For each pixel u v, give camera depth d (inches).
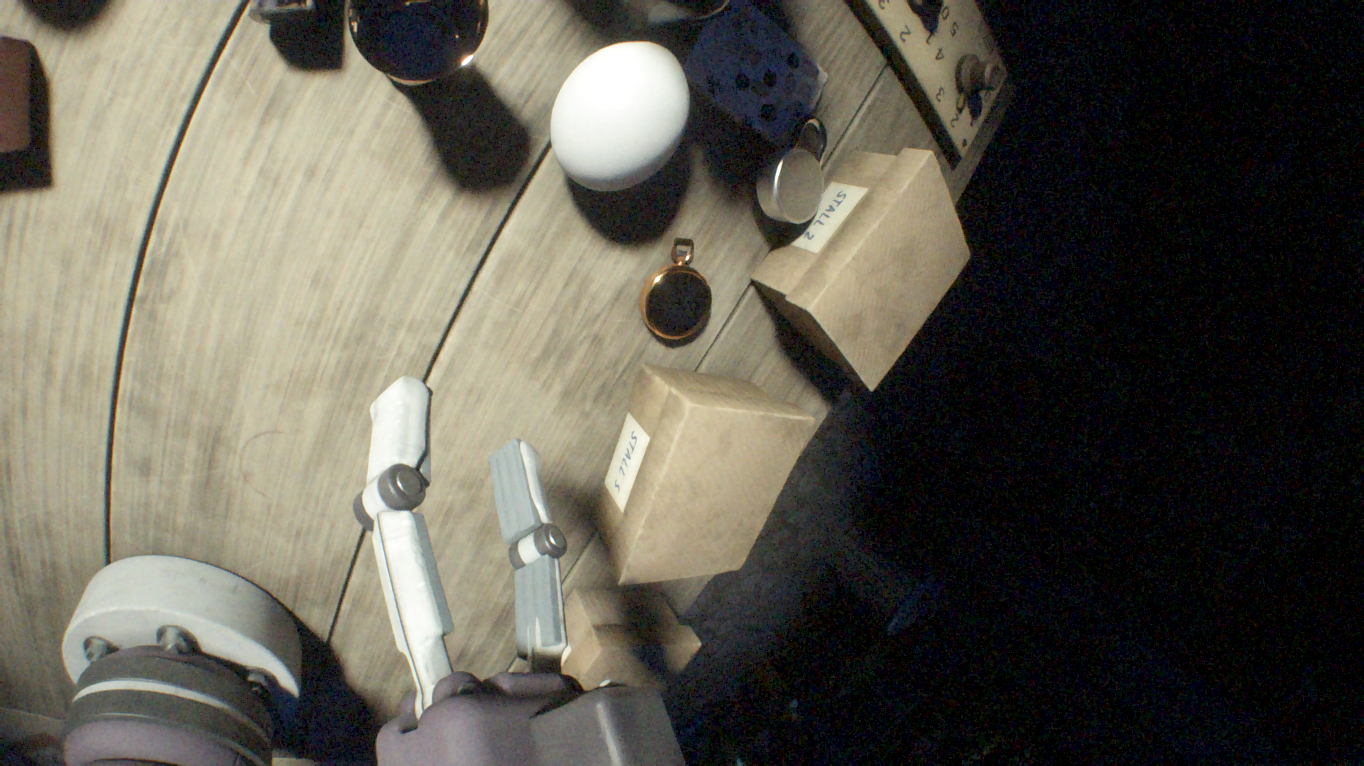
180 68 5.14
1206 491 107.66
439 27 6.79
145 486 7.53
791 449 12.93
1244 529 94.62
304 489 9.69
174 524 8.18
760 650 98.12
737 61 9.60
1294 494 82.51
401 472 4.18
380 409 4.94
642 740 3.06
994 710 75.33
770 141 11.07
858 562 80.10
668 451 10.91
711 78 9.55
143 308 6.41
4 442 5.18
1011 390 74.15
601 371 12.30
